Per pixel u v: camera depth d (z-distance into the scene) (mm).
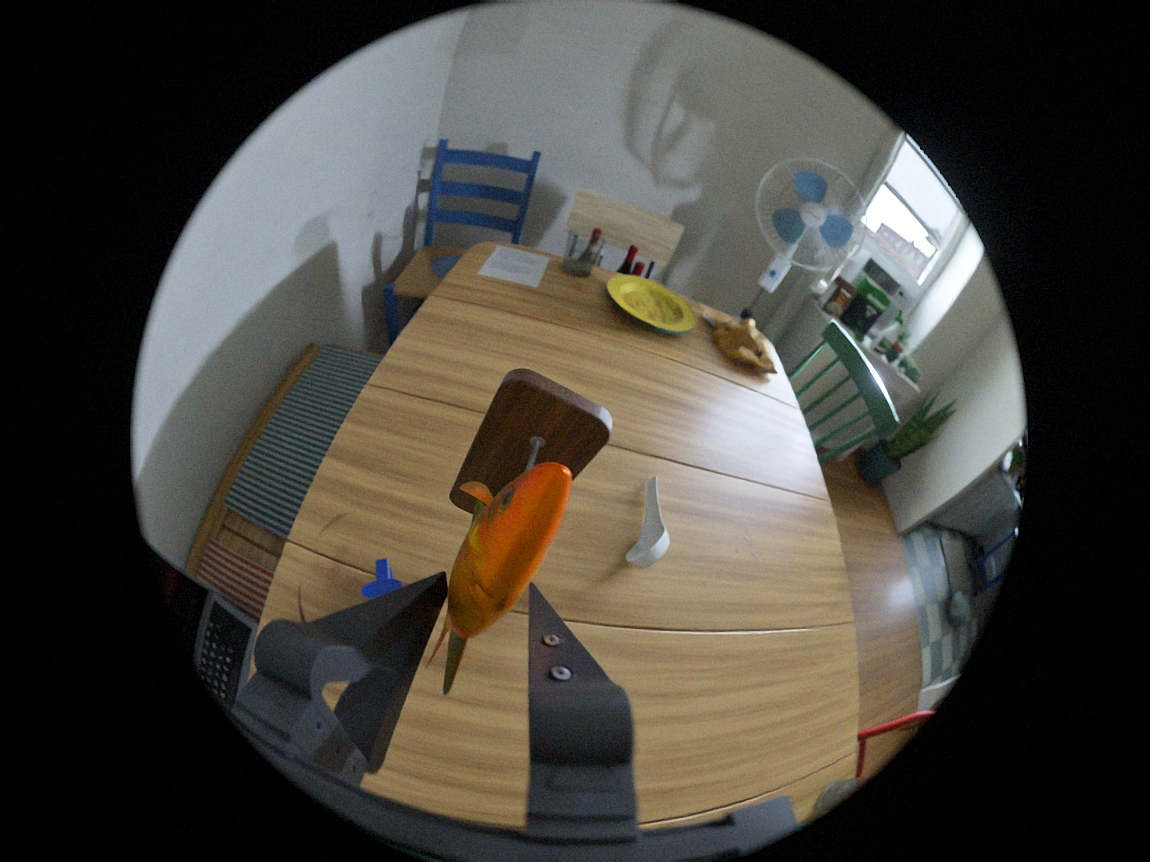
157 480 301
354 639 68
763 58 585
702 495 474
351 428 380
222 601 353
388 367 450
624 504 431
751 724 293
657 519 407
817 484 567
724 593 393
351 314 988
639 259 1401
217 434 491
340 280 847
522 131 984
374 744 63
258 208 398
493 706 260
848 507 1717
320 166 516
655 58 699
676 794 231
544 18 573
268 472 537
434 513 357
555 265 743
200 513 444
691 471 493
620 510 425
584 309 659
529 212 1267
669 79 764
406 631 90
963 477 1290
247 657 324
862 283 1179
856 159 798
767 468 547
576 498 418
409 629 92
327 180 573
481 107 895
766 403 660
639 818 208
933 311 1251
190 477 409
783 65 579
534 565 90
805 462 592
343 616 77
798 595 416
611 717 52
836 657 366
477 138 1002
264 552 479
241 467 516
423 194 1140
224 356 468
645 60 712
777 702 314
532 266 713
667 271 1429
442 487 377
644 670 316
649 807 218
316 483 328
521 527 85
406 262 1269
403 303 1397
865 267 1278
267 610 232
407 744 212
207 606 328
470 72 764
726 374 672
